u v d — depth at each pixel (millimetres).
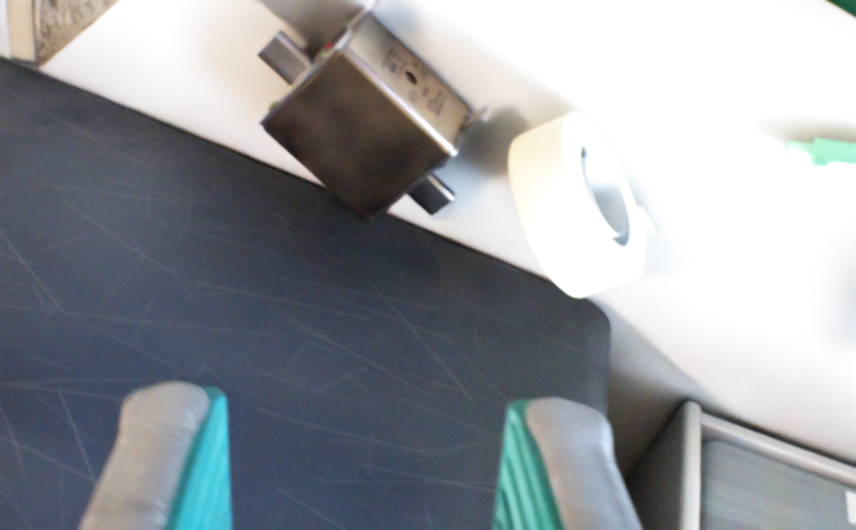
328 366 282
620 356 368
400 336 302
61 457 228
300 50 300
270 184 337
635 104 302
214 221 313
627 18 285
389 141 296
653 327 356
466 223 345
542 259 279
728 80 289
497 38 299
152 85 338
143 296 277
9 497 214
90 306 267
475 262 342
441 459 270
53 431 232
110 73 339
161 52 329
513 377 305
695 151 307
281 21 311
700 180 313
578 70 299
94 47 333
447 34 302
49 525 212
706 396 371
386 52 295
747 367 357
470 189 336
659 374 369
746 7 273
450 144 294
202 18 317
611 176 303
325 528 240
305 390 272
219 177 330
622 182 312
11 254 271
